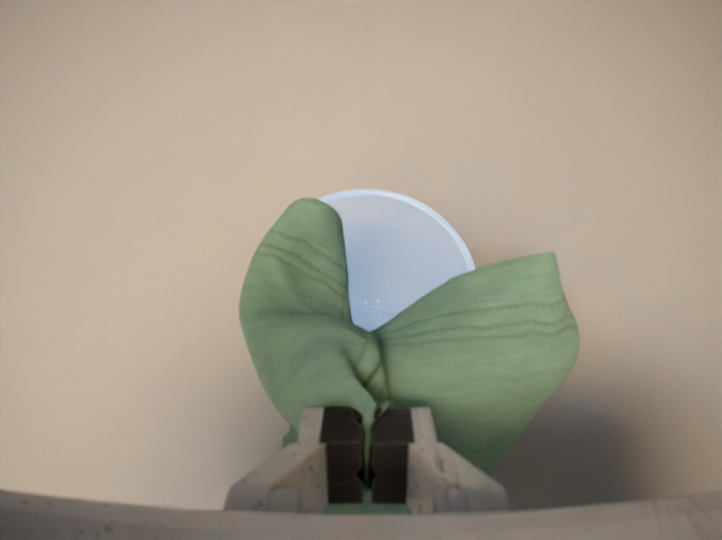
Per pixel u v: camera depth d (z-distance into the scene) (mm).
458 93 315
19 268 282
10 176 305
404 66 323
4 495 83
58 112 322
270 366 153
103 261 282
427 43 330
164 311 270
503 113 309
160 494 237
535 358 156
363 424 124
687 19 338
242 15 345
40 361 262
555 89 315
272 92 319
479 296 162
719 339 255
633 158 296
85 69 334
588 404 247
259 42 335
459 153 299
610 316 262
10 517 77
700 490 228
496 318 158
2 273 281
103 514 81
